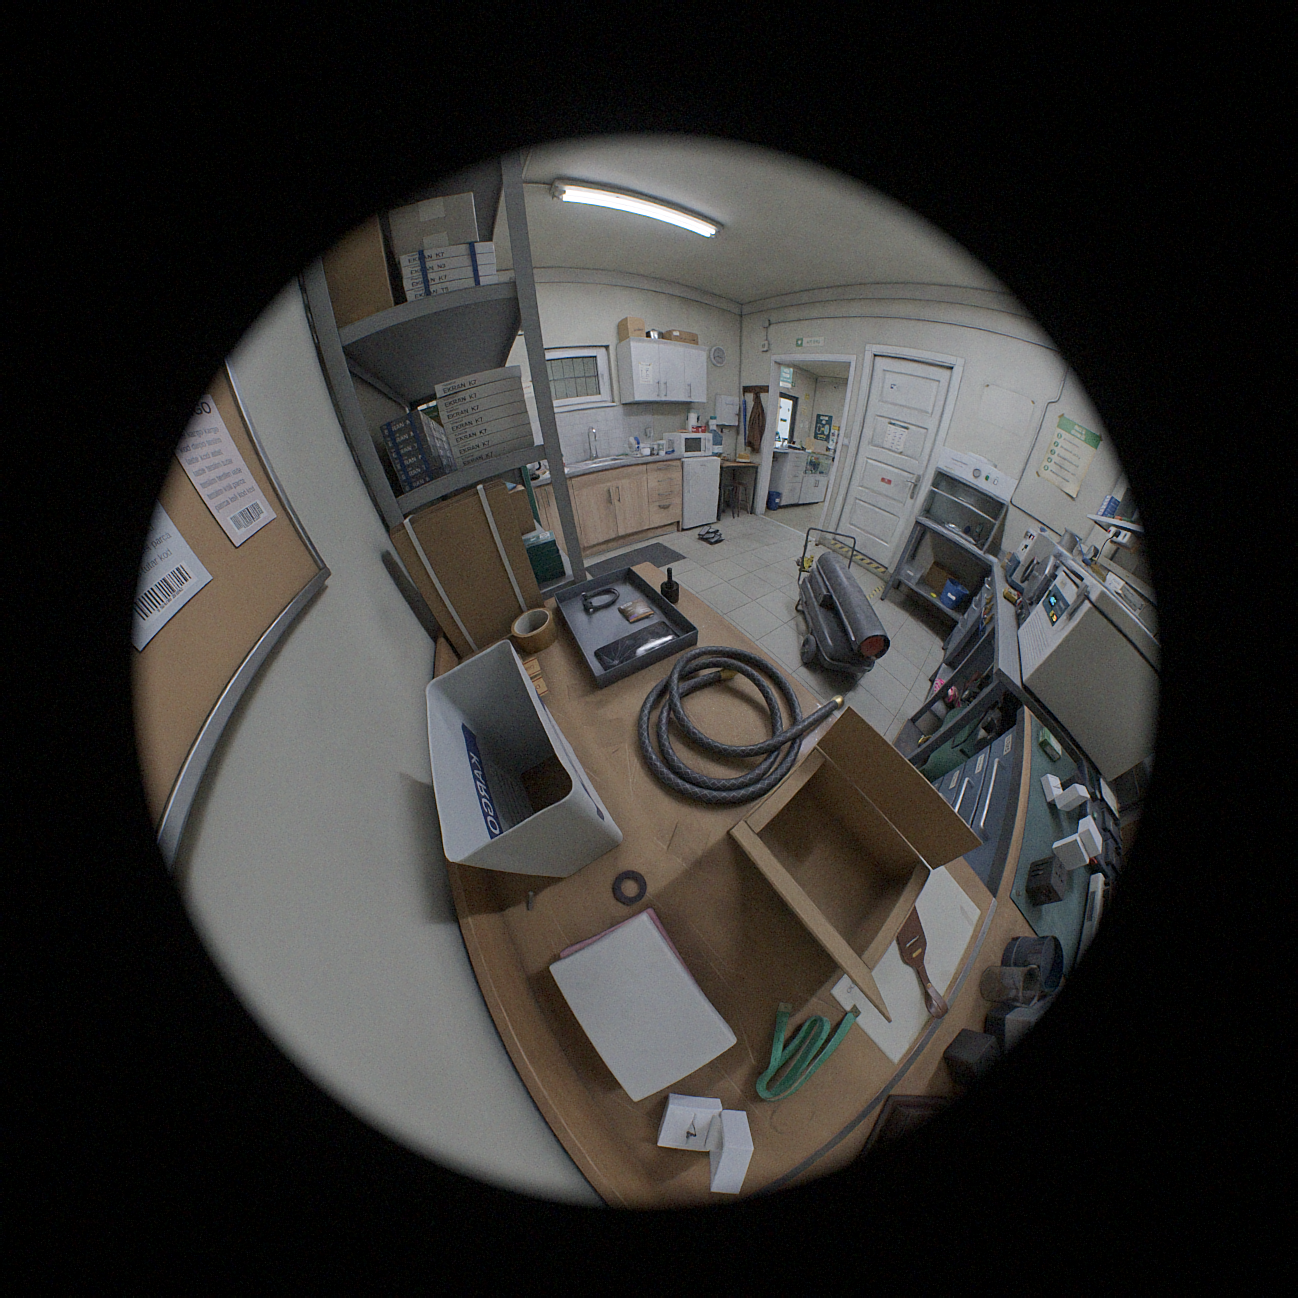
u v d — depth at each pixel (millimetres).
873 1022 106
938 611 1796
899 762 195
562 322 1314
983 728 549
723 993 173
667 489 2559
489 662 233
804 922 130
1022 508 733
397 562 393
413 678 349
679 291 1368
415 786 248
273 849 56
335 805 124
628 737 393
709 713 411
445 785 155
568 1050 131
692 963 199
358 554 258
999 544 1030
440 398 302
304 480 136
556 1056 118
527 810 304
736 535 2916
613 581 670
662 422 2460
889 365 1064
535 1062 97
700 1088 99
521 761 346
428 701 191
